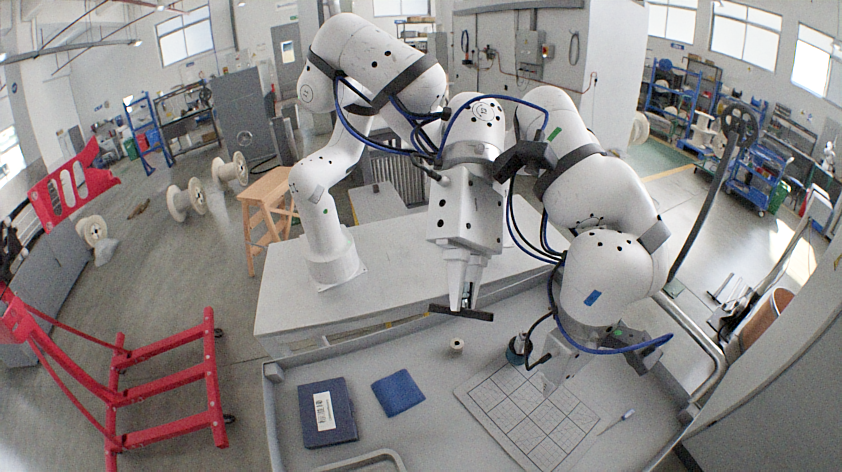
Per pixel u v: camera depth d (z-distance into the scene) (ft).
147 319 4.357
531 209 2.863
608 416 1.251
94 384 2.049
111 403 2.275
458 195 0.910
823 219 1.587
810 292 1.385
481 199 1.001
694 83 15.765
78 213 8.985
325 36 1.018
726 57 12.094
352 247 2.095
